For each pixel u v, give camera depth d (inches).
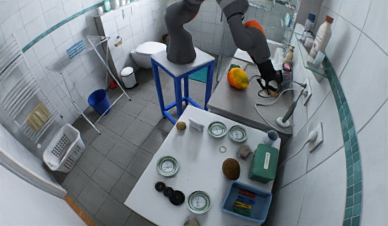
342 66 14.56
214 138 28.84
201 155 26.62
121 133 67.53
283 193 21.68
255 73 41.74
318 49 19.03
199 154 26.74
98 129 68.31
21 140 39.27
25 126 39.22
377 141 6.33
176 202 20.92
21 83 33.62
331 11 17.63
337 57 16.14
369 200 4.88
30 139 42.78
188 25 103.29
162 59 46.94
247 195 21.63
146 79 92.42
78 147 60.12
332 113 15.63
